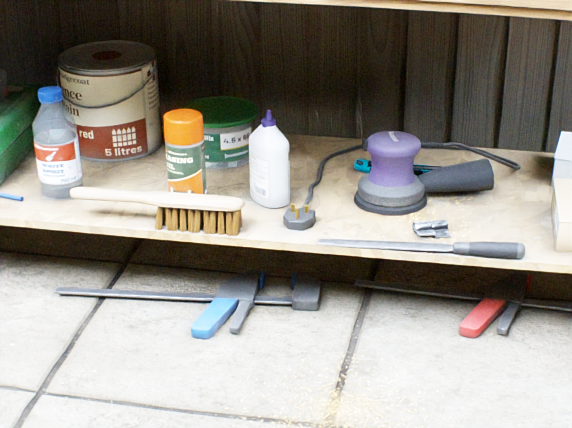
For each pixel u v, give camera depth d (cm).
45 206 201.8
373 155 194.9
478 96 229.9
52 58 243.1
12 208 201.2
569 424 175.9
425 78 229.8
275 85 236.9
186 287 215.3
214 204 189.3
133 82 210.8
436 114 234.1
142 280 217.7
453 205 201.2
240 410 181.1
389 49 227.9
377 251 187.2
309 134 241.6
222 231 191.8
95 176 212.7
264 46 232.1
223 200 190.2
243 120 210.5
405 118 235.3
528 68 224.3
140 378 188.9
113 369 191.2
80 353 195.5
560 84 224.5
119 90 210.3
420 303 210.0
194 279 217.9
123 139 216.1
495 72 226.5
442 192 205.8
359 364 192.5
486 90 228.9
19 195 205.8
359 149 222.7
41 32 239.8
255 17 229.7
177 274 219.6
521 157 219.1
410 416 179.3
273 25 229.3
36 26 239.1
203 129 193.5
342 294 212.8
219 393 185.3
